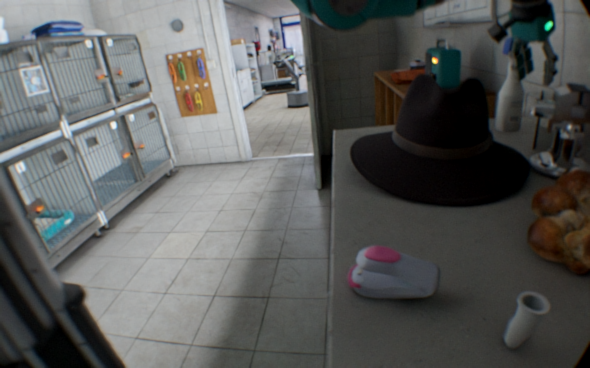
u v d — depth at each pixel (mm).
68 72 2397
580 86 432
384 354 249
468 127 462
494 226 385
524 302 215
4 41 1496
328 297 506
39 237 1702
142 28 2982
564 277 282
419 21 1862
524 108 832
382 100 1778
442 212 436
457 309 278
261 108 6590
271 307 1439
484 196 439
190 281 1685
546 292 271
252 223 2180
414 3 375
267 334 1297
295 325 1323
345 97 3000
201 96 3205
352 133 865
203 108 3261
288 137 4158
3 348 232
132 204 2775
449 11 1306
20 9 2101
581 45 542
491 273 311
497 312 265
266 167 3196
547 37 434
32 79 1625
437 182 469
